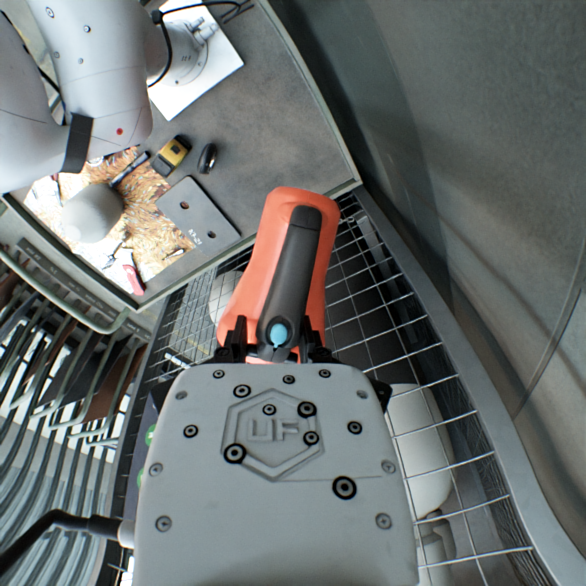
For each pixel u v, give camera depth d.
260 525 0.061
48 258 1.577
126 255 0.655
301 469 0.078
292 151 0.530
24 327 1.814
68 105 0.175
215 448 0.084
